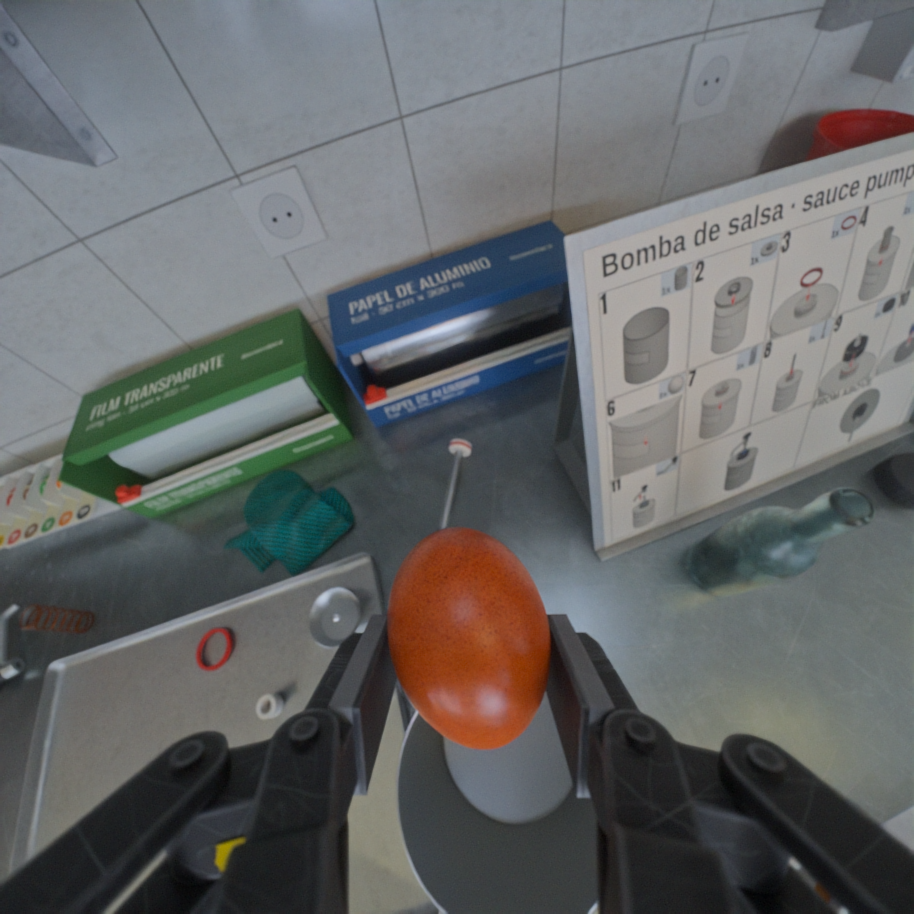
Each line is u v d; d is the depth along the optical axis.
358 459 0.509
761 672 0.311
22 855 0.318
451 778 0.308
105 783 0.350
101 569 0.490
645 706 0.315
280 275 0.470
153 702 0.385
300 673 0.377
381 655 0.086
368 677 0.076
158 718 0.376
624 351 0.272
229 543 0.460
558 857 0.221
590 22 0.349
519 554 0.405
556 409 0.494
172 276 0.428
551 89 0.390
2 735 0.392
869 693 0.287
